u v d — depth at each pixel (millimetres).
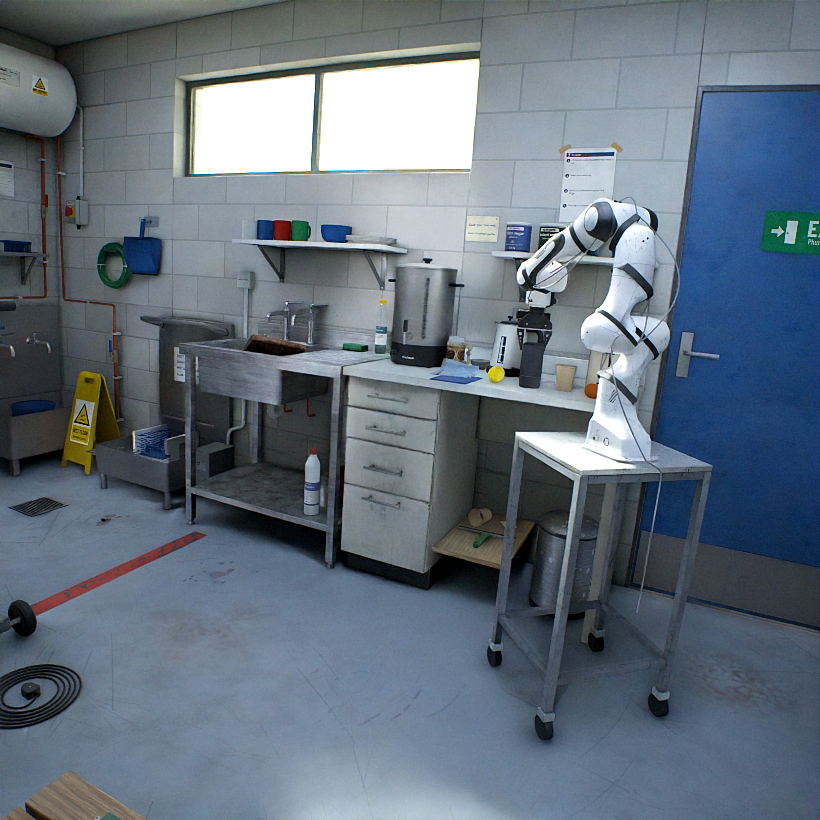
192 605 2243
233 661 1936
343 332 3029
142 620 2116
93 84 3538
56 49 3636
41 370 3912
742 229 2227
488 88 2548
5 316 3634
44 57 3583
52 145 3742
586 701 1862
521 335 2207
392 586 2509
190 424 2840
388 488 2432
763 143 2149
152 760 1500
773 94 2108
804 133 2087
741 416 2330
